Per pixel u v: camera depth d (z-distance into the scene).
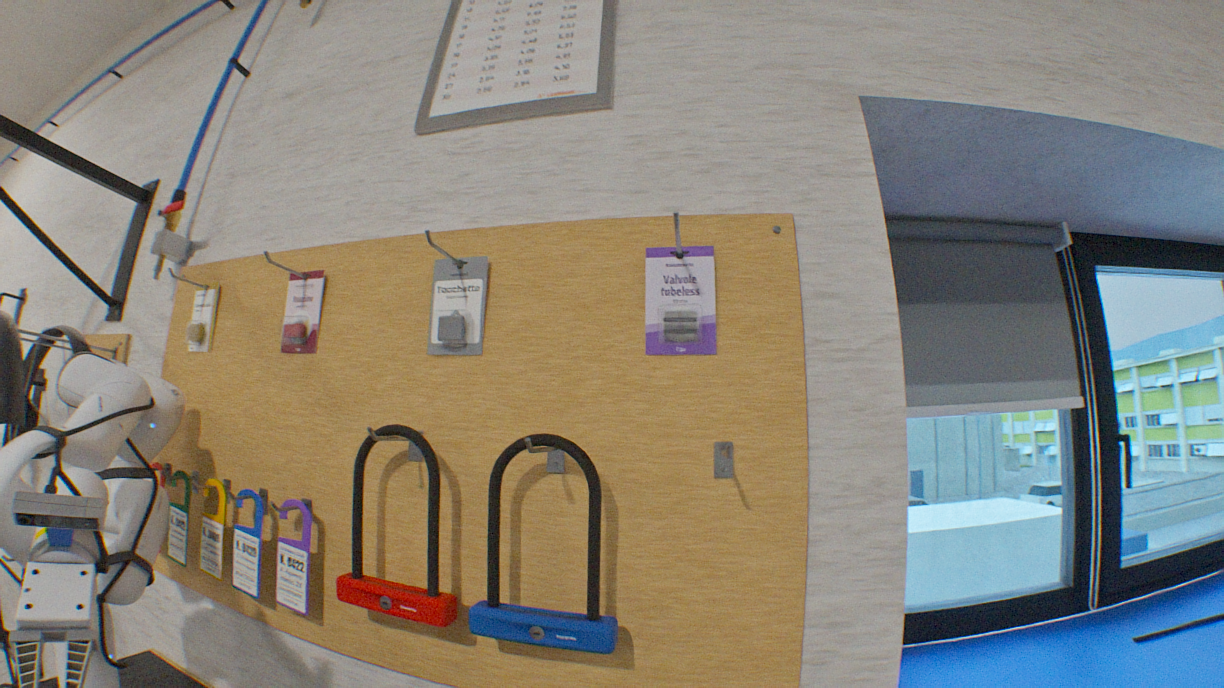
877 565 0.465
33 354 0.680
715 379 0.531
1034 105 0.555
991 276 0.919
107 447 0.395
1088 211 0.811
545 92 0.667
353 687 0.513
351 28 0.817
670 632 0.473
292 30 0.869
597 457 0.531
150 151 0.894
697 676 0.456
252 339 0.652
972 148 0.678
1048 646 0.636
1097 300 0.854
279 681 0.527
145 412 0.537
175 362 0.680
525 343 0.575
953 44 0.598
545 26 0.705
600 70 0.655
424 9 0.785
